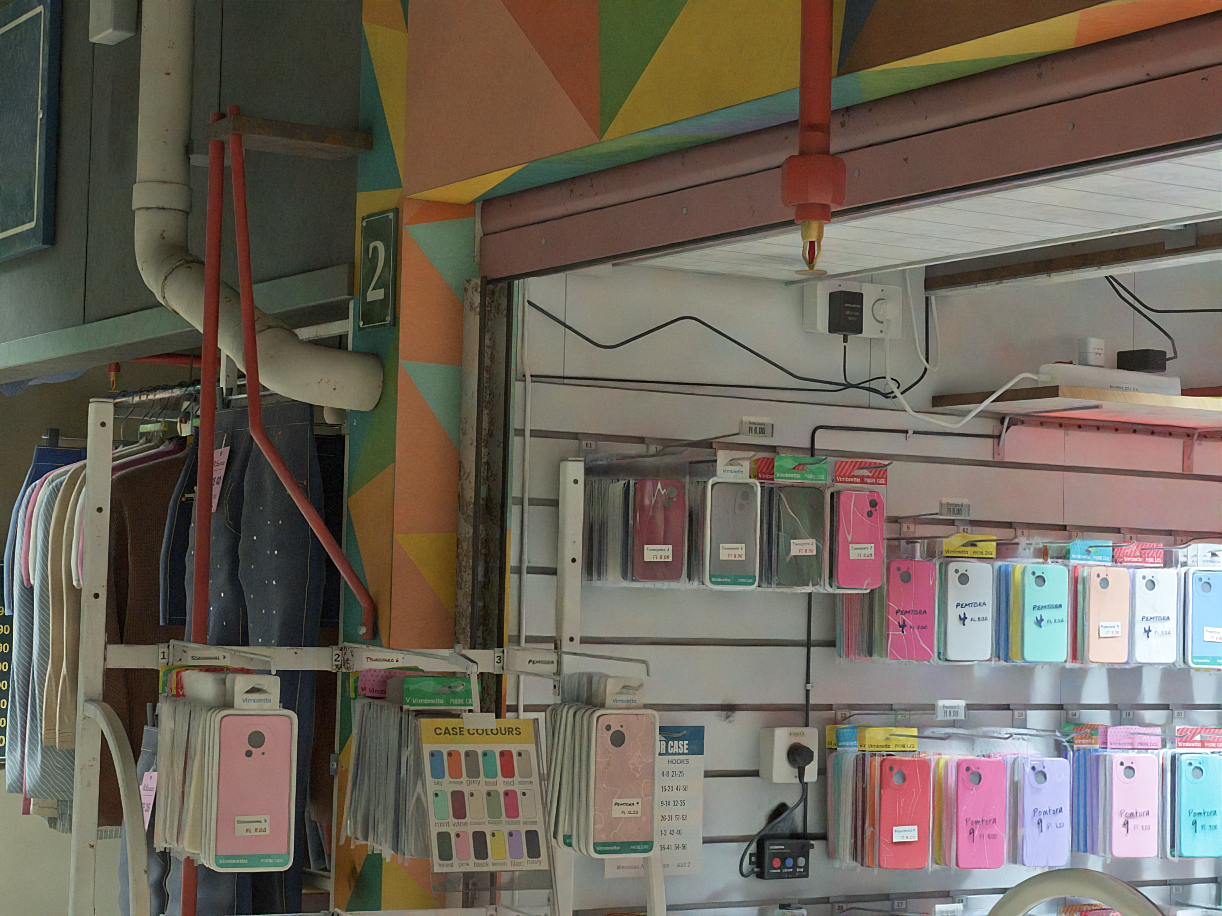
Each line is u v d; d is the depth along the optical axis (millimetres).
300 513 3553
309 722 3534
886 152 2695
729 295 3754
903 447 3907
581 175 3265
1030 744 3863
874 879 3846
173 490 4422
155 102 3879
